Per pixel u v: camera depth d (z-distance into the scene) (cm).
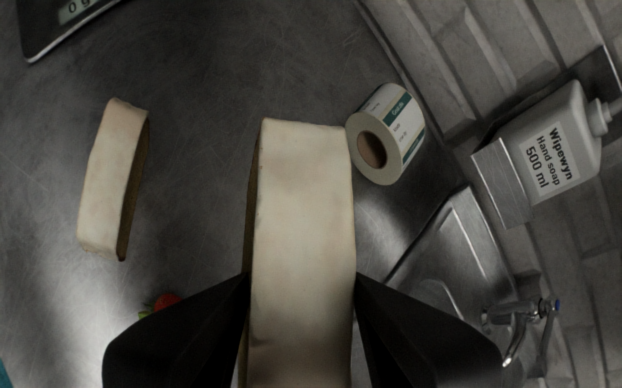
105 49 32.7
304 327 12.4
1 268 22.6
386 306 10.5
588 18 25.4
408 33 46.4
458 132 48.1
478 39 38.6
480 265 53.0
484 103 42.1
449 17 40.6
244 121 38.3
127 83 33.3
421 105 51.2
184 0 38.4
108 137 24.7
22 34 25.8
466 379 6.8
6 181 24.6
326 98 43.7
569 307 42.1
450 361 7.0
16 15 27.2
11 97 26.0
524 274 48.1
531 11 31.3
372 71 48.2
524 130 32.0
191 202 33.9
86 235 22.9
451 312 50.1
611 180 30.1
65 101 29.6
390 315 9.8
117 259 25.8
